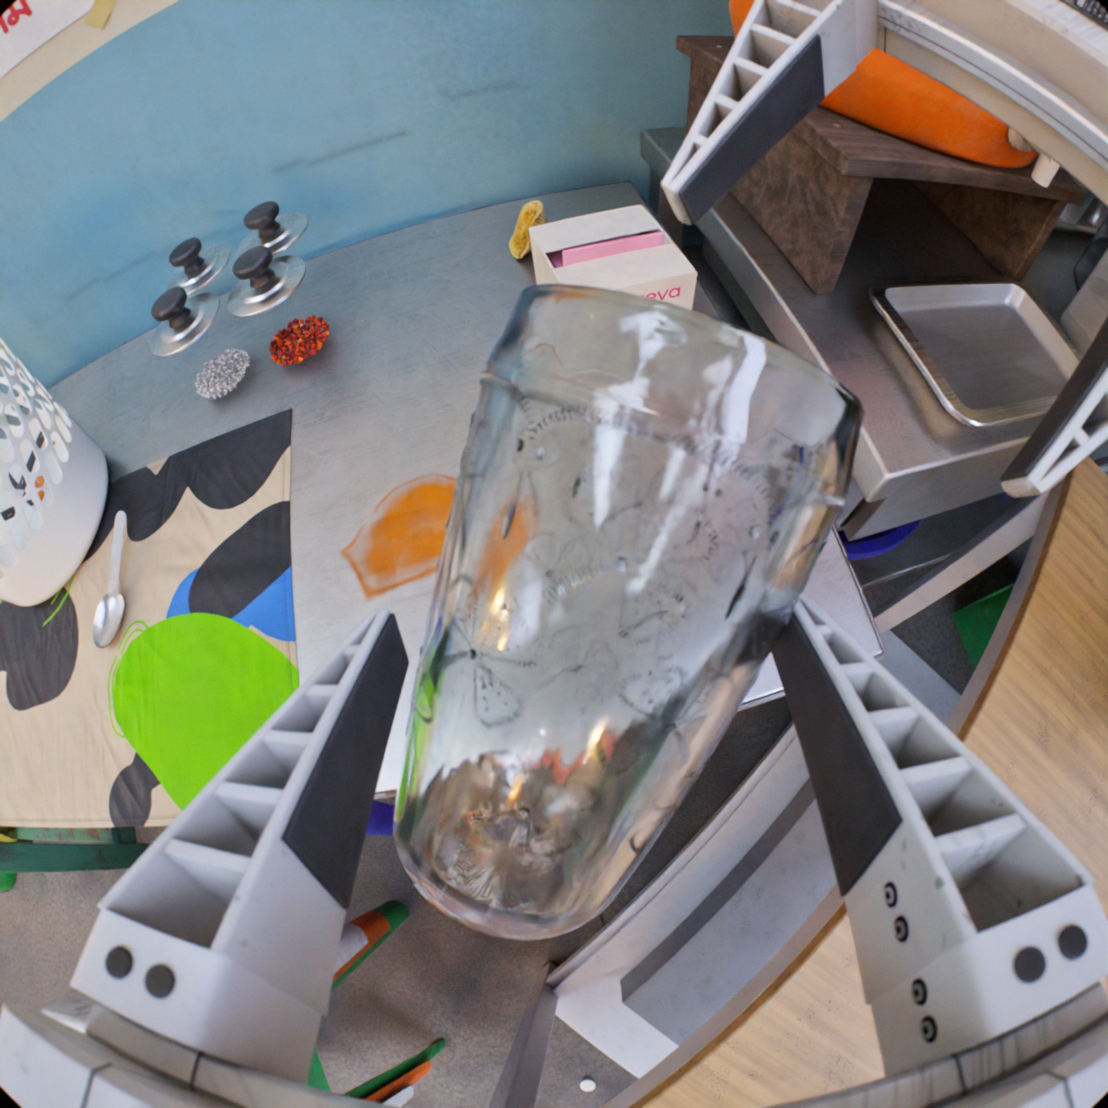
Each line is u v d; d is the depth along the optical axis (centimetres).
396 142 48.8
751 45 8.3
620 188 56.7
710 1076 24.4
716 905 70.1
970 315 37.8
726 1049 25.2
